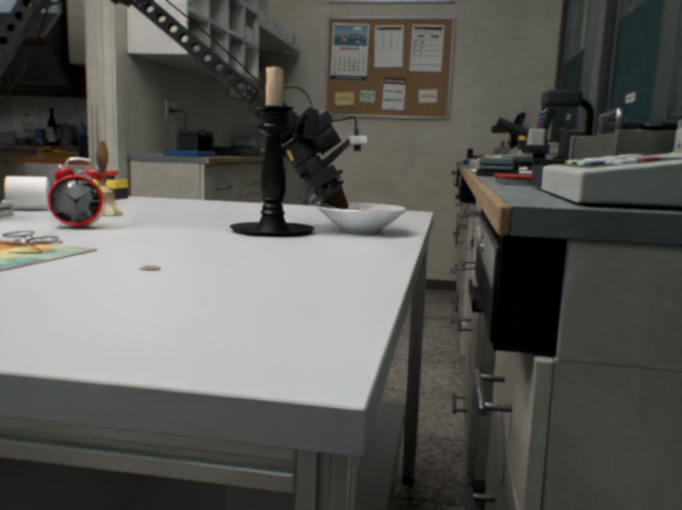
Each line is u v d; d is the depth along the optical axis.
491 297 0.678
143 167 2.587
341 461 0.415
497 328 0.661
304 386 0.429
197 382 0.429
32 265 0.806
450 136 4.307
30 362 0.457
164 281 0.740
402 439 2.120
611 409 0.641
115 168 2.505
